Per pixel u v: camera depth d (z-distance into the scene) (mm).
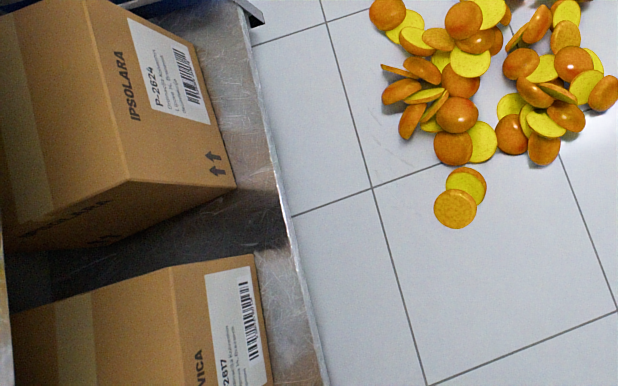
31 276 981
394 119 1213
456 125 1102
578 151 1192
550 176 1176
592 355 1075
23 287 959
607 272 1120
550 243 1136
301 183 1172
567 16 1226
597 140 1199
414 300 1105
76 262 1004
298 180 1174
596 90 1140
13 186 750
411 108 1127
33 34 814
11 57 804
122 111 804
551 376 1065
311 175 1177
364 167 1182
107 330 743
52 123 775
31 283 977
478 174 1108
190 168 913
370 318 1095
